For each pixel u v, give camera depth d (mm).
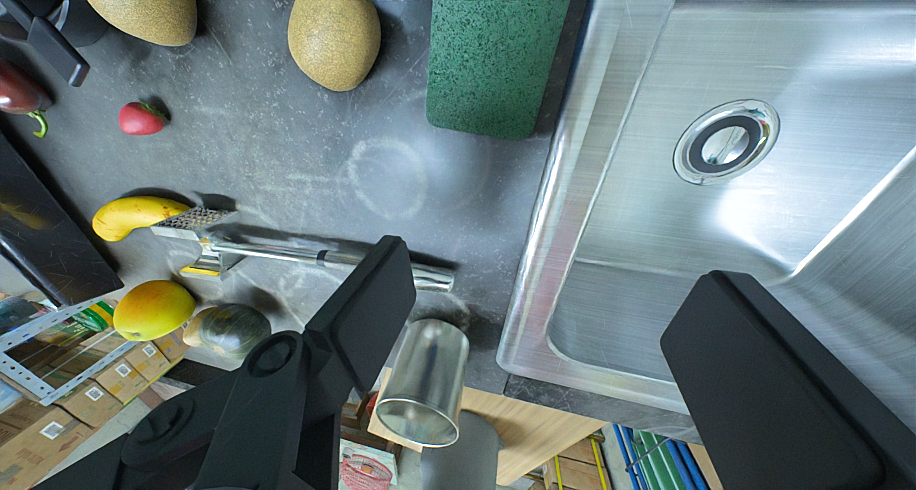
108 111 218
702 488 768
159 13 138
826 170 265
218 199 242
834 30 217
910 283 239
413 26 142
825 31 218
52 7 166
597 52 127
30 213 268
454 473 410
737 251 324
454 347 240
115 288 340
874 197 265
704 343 58
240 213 245
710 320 56
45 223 278
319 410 58
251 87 180
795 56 229
